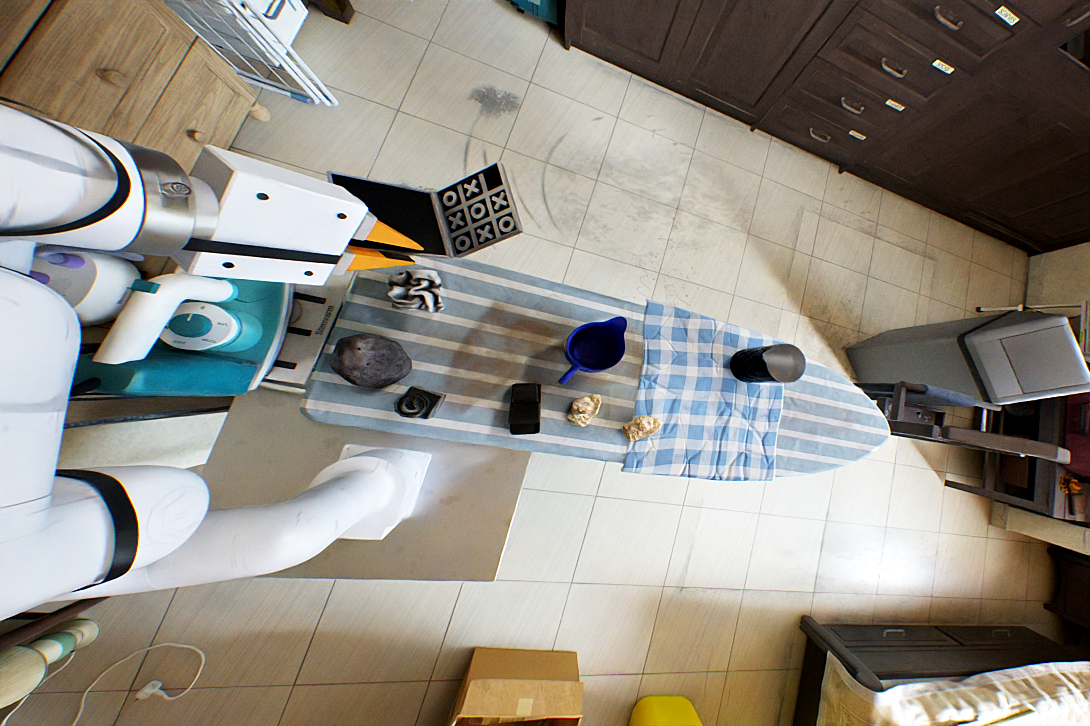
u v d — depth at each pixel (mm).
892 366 1783
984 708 1460
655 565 1602
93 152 195
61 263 993
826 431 868
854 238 2133
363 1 1462
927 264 2297
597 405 679
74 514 203
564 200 1633
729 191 1902
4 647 844
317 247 314
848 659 1501
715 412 785
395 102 1462
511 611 1416
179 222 225
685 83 1737
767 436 818
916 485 2098
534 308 692
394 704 1280
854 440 891
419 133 1478
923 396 1077
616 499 1577
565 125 1667
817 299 2009
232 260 276
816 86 1628
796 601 1794
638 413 733
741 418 802
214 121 1147
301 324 591
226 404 1003
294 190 270
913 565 2036
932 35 1342
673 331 773
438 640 1336
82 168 190
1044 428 1821
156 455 779
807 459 845
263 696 1179
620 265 1683
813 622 1735
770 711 1699
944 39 1348
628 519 1585
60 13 785
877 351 1821
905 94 1586
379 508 561
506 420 659
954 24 1296
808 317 1979
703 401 779
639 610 1563
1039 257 2566
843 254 2096
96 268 1038
